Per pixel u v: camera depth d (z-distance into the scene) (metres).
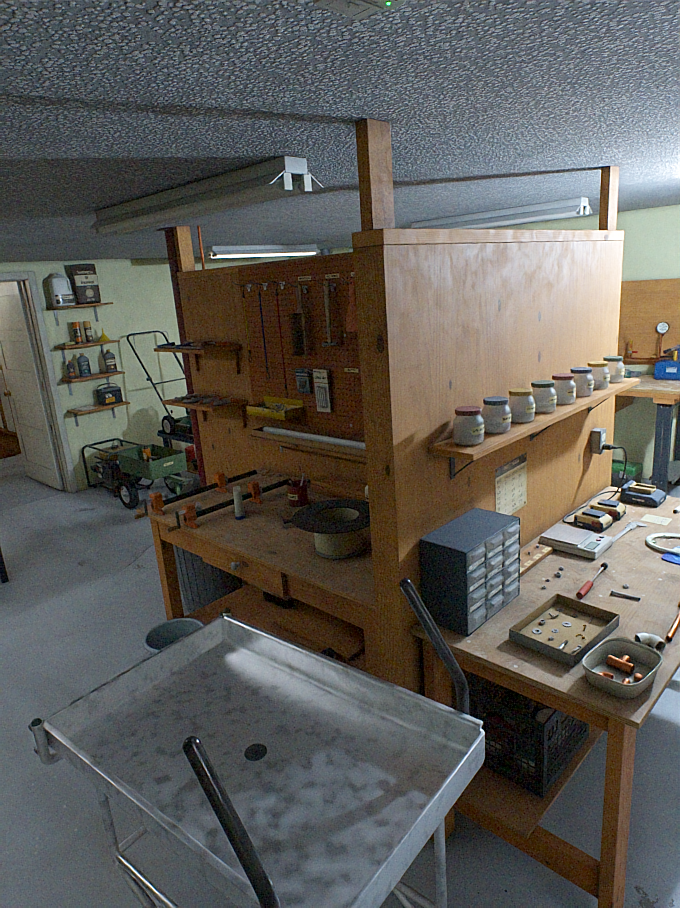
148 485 5.865
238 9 0.820
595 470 2.664
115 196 2.257
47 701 2.859
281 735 1.541
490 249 1.817
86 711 1.623
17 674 3.086
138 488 5.795
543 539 2.221
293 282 2.830
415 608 1.453
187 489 5.781
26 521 5.253
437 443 1.753
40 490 6.094
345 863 1.190
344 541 2.200
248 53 0.976
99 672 3.051
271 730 1.561
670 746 2.322
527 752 1.824
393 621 1.782
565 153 2.075
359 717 1.583
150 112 1.252
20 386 6.054
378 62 1.062
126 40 0.892
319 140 1.612
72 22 0.821
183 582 3.492
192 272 3.396
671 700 2.562
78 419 5.877
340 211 3.300
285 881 1.163
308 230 4.337
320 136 1.569
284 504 2.808
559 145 1.927
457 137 1.701
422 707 1.493
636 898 1.780
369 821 1.278
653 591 1.881
